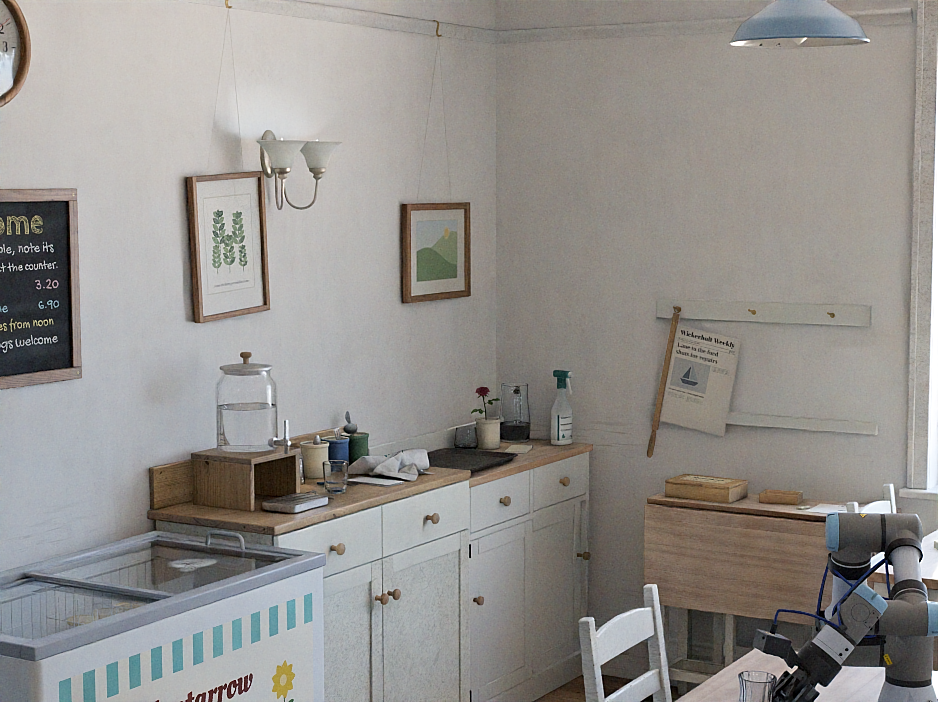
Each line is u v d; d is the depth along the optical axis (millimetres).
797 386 5804
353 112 5529
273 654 4211
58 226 4397
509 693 5769
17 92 4209
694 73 5898
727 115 5849
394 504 5025
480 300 6287
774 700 3013
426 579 5215
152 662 3824
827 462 5773
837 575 3246
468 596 5423
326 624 4768
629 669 6207
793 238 5766
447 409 6123
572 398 6256
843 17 3686
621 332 6129
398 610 5086
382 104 5671
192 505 4828
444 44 5986
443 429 6051
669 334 5989
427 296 5909
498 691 5707
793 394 5814
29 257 4315
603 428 6201
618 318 6131
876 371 5657
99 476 4589
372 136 5629
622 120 6055
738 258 5874
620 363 6142
